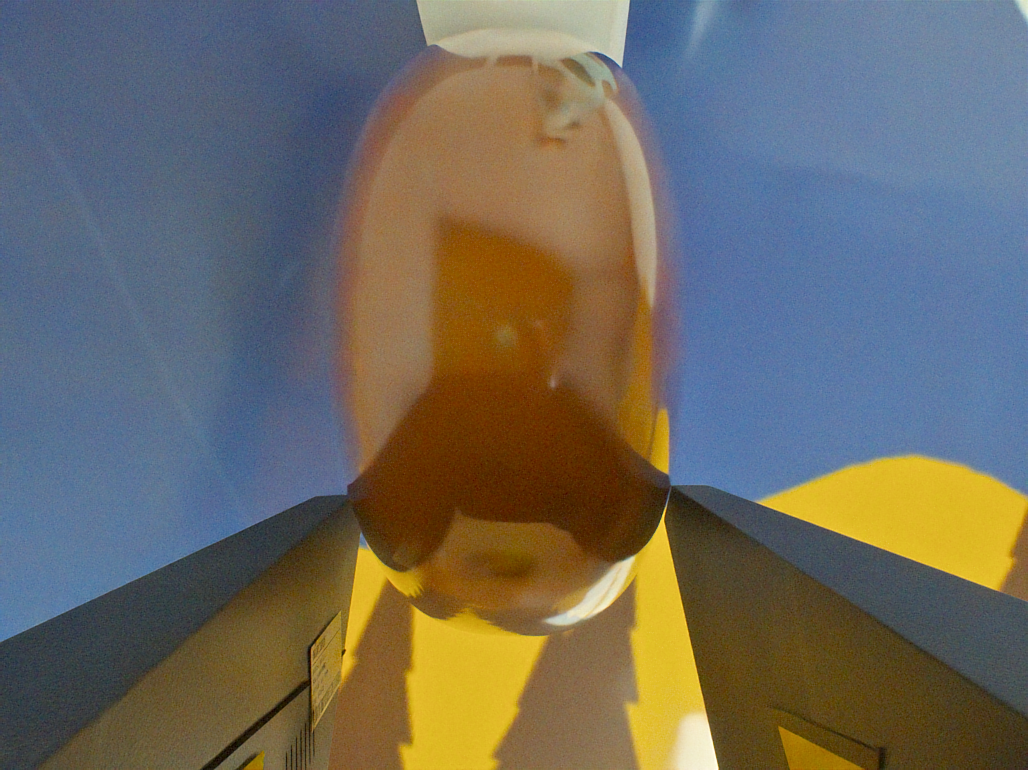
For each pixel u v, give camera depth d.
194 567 0.082
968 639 0.056
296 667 0.091
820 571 0.075
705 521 0.110
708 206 0.192
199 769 0.061
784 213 0.191
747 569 0.092
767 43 0.195
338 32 0.202
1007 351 0.185
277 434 0.194
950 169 0.190
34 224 0.203
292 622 0.090
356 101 0.200
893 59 0.193
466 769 0.184
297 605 0.092
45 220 0.203
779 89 0.194
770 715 0.084
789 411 0.187
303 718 0.094
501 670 0.185
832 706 0.069
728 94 0.195
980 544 0.181
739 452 0.187
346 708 0.187
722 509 0.108
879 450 0.185
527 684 0.185
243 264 0.198
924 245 0.188
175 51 0.205
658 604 0.185
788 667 0.079
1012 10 0.192
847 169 0.191
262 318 0.197
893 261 0.189
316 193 0.199
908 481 0.184
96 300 0.200
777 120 0.193
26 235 0.203
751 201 0.192
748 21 0.196
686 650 0.183
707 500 0.116
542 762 0.183
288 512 0.114
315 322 0.196
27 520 0.196
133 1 0.207
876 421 0.185
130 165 0.203
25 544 0.195
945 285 0.187
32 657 0.057
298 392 0.195
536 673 0.185
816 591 0.072
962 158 0.190
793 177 0.192
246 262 0.198
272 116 0.201
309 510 0.115
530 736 0.184
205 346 0.197
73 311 0.200
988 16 0.193
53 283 0.201
